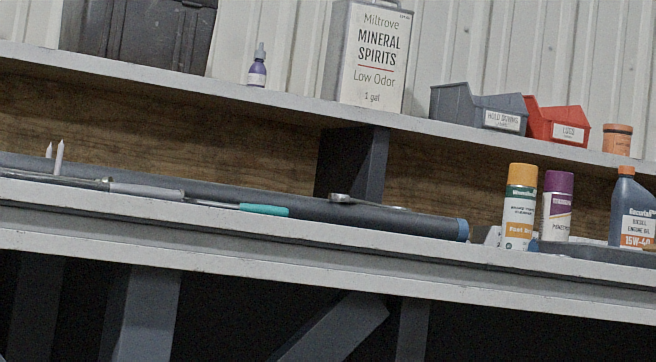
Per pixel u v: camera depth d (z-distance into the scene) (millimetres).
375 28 3417
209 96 3146
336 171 3421
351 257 2722
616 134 3806
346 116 3254
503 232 3324
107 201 2478
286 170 3465
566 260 2945
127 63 3009
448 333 3650
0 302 3094
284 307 3432
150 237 2529
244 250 2615
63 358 3160
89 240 2467
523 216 3316
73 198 2449
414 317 2833
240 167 3406
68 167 2615
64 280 3176
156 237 2535
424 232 2937
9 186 2397
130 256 2500
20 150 3152
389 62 3425
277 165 3454
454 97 3564
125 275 2567
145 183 2675
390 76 3422
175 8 3119
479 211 3727
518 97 3591
